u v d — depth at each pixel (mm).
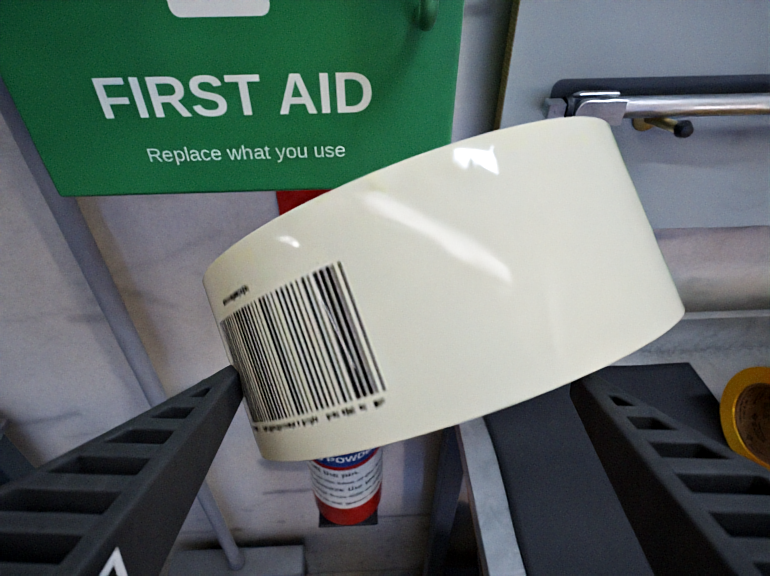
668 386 593
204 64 290
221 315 116
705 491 79
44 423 728
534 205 90
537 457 523
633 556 446
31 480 77
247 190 347
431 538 931
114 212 500
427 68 298
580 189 95
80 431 745
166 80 295
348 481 635
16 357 633
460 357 86
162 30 278
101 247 528
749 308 635
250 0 270
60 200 433
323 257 91
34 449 771
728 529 70
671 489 73
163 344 630
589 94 392
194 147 324
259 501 915
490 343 86
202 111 309
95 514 69
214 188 344
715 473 77
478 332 86
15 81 292
